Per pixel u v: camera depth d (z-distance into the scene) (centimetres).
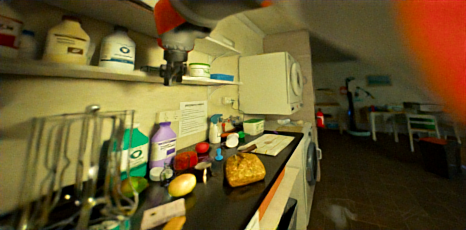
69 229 34.8
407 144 273.5
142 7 53.5
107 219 36.4
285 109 125.3
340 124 355.6
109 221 35.9
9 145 41.0
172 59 50.5
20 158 42.2
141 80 67.2
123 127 39.6
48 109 47.1
